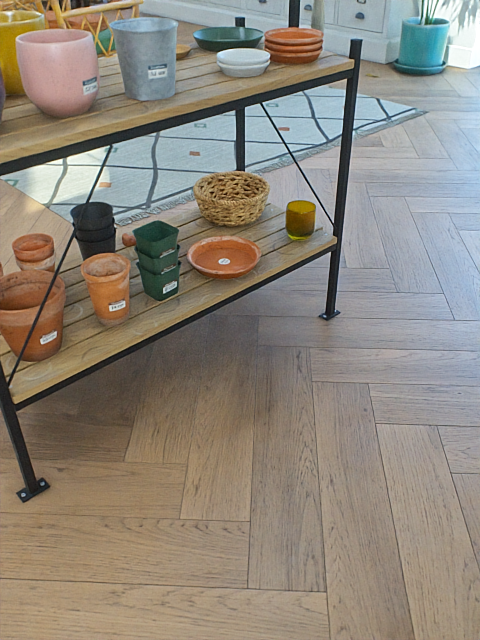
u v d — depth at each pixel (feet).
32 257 4.383
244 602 3.496
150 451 4.429
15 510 4.021
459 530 3.871
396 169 8.713
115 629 3.375
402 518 3.947
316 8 4.832
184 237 5.287
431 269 6.468
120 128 3.362
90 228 4.579
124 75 3.605
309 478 4.217
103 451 4.432
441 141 9.631
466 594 3.524
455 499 4.065
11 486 4.181
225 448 4.447
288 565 3.682
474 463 4.314
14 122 3.326
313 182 8.359
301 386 4.986
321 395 4.897
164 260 4.299
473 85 12.237
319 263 6.587
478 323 5.675
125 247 5.168
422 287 6.184
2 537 3.855
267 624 3.391
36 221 7.458
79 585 3.588
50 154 3.156
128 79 3.595
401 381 5.026
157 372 5.142
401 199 7.892
